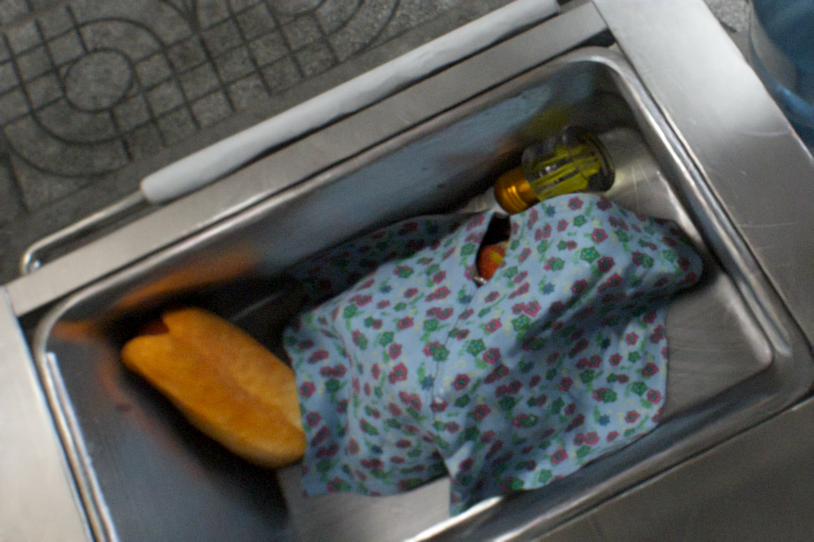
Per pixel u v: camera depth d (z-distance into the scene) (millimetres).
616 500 419
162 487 491
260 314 631
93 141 1413
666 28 486
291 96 1400
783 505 411
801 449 417
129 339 535
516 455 558
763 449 419
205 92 1418
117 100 1430
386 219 590
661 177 630
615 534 415
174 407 540
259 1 1456
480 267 577
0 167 1417
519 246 572
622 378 583
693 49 481
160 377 510
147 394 524
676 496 417
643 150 638
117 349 522
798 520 409
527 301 520
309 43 1424
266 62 1422
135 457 485
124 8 1478
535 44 491
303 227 526
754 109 468
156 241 480
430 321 532
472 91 487
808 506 410
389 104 490
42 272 482
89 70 1451
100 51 1459
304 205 493
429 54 572
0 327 475
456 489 523
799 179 454
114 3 1483
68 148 1414
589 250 527
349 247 603
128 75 1441
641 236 565
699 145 465
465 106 485
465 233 586
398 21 1419
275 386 553
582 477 487
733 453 420
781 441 419
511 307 520
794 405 427
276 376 557
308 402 565
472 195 634
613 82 521
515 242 578
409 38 1409
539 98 510
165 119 1411
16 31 1487
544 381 547
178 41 1450
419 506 583
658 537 413
